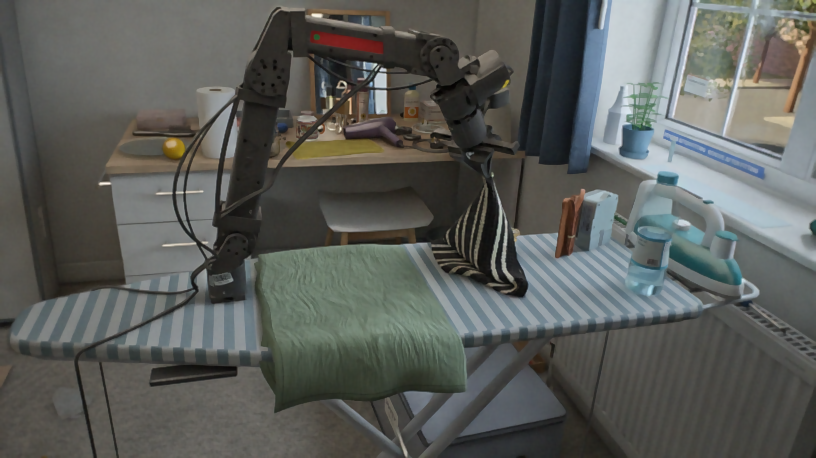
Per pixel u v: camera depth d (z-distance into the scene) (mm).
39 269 2378
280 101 872
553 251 1211
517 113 2453
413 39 889
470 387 1738
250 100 859
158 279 1040
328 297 1002
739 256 1396
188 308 958
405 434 1241
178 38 2503
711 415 1381
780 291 1295
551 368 2169
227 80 2616
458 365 899
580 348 1919
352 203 2589
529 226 2415
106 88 2507
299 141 933
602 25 1688
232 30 2544
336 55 872
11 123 2217
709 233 1120
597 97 1785
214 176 2114
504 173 2528
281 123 2441
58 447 1852
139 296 985
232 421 1987
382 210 2533
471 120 968
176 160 2068
